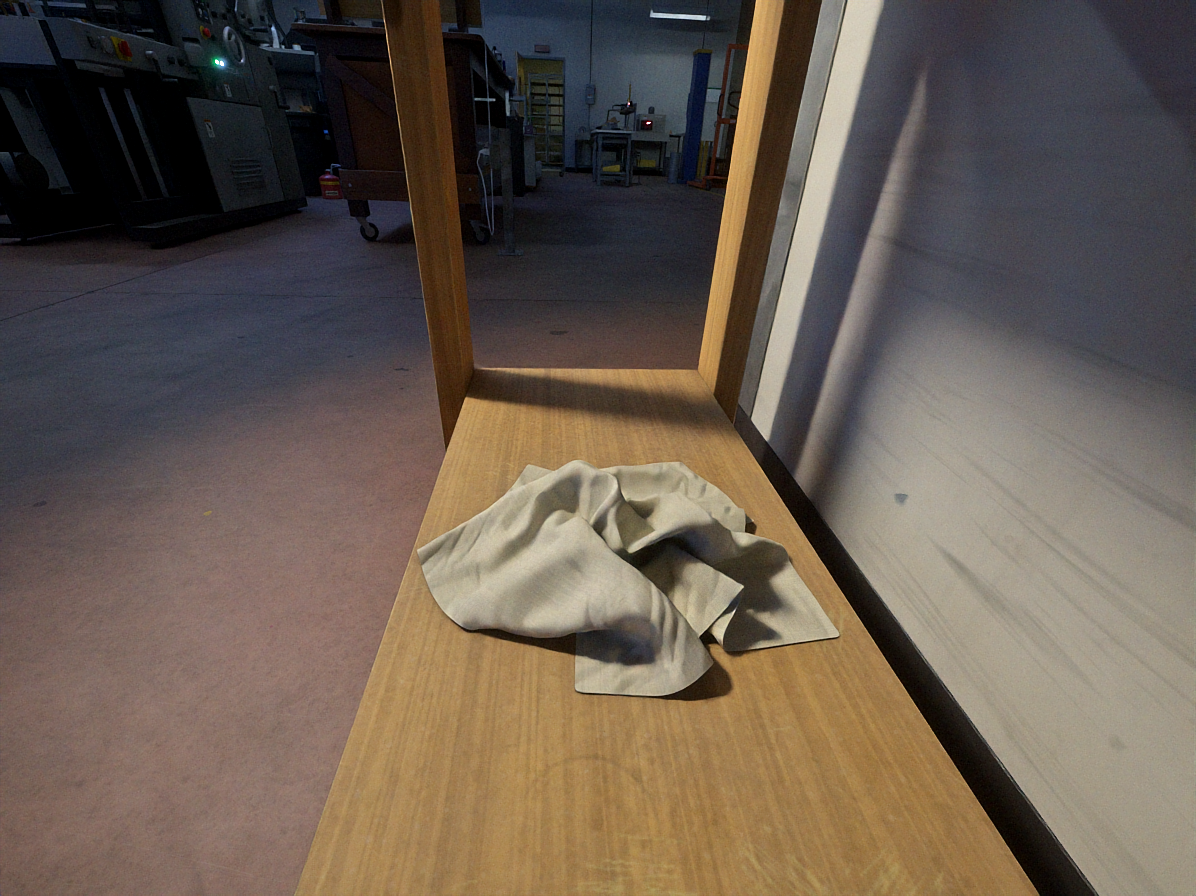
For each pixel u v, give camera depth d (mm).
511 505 430
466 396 649
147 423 994
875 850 238
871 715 296
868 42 550
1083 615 331
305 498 807
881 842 241
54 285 1825
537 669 314
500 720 286
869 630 551
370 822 241
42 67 2087
